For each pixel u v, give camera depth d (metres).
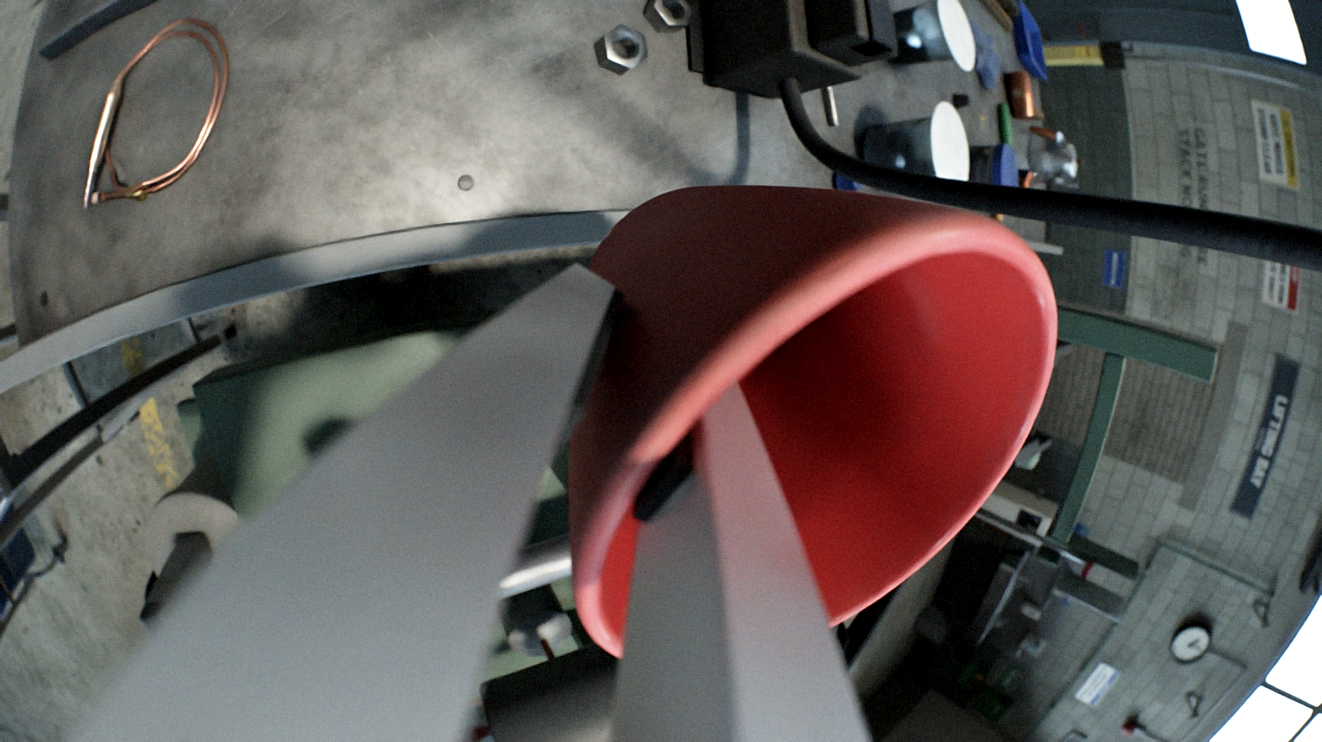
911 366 0.109
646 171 0.292
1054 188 2.524
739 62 0.259
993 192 0.161
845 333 0.131
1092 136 2.060
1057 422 2.889
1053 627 2.832
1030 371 0.072
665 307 0.055
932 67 0.453
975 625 3.384
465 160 0.229
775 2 0.215
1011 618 3.304
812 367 0.145
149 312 0.107
